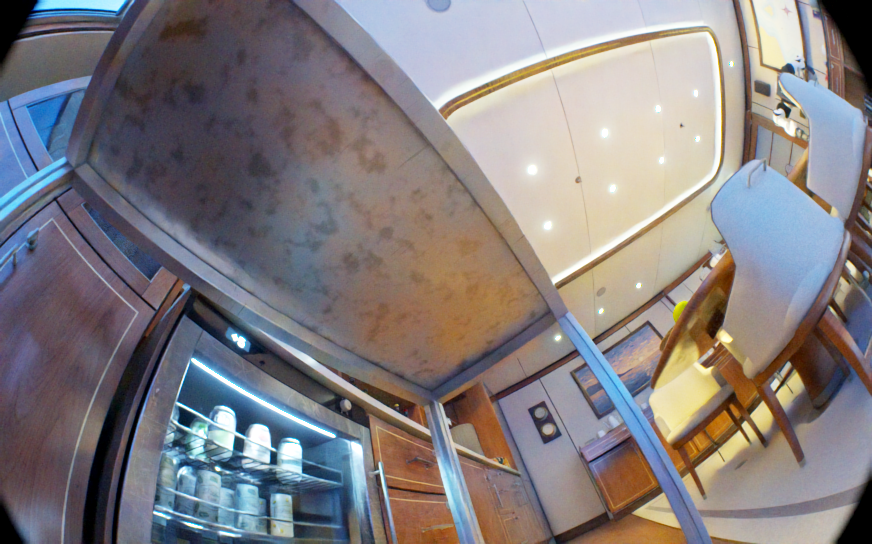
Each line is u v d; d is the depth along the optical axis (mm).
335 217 422
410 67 1257
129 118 217
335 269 479
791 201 312
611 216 2205
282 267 450
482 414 2941
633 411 431
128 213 281
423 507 719
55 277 208
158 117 240
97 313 298
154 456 210
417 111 320
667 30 1090
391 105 339
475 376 727
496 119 1535
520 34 1207
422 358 685
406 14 1059
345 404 694
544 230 2138
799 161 419
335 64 287
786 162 1328
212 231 375
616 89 1482
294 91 294
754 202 397
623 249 2510
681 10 980
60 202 228
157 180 293
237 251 409
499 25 1162
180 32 179
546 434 2895
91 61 287
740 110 1628
